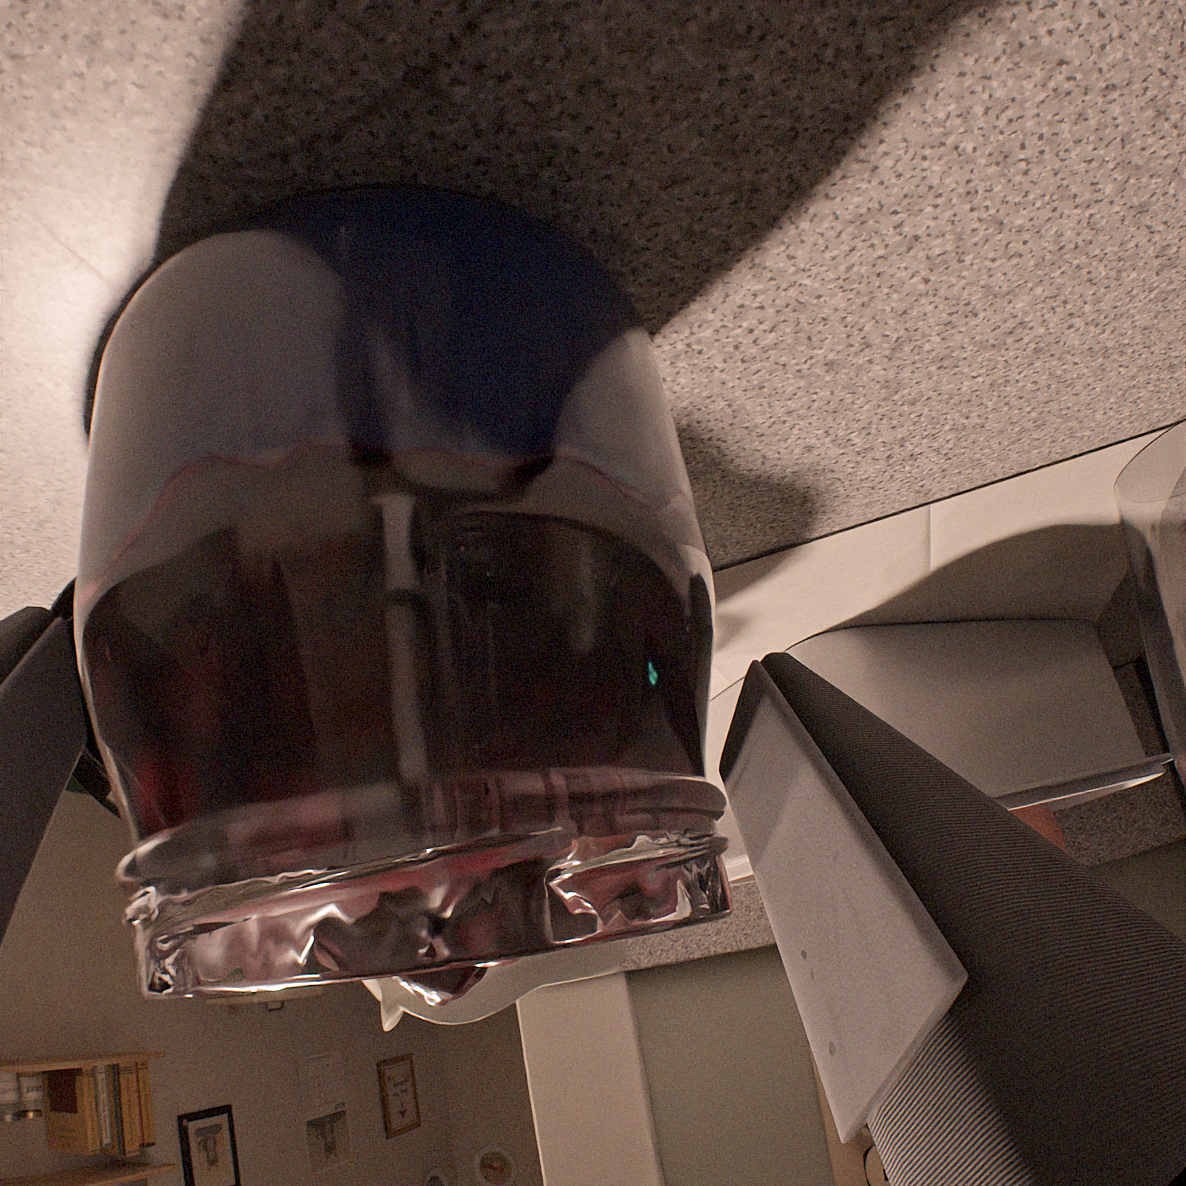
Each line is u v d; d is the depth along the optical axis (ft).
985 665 0.917
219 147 0.281
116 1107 6.471
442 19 0.252
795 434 0.527
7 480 0.432
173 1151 7.457
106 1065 6.653
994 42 0.279
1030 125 0.318
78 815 7.942
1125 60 0.285
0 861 0.201
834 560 0.716
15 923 6.810
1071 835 1.328
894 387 0.493
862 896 0.200
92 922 7.658
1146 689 1.416
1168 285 0.428
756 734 0.274
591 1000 1.544
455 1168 12.050
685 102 0.297
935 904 0.183
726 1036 1.477
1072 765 0.894
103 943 7.693
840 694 0.263
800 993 0.226
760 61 0.283
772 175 0.335
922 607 0.874
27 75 0.234
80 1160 6.405
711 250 0.371
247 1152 8.383
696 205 0.345
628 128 0.305
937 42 0.279
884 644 0.886
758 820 0.266
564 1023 1.545
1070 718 0.929
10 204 0.279
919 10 0.266
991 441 0.572
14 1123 5.949
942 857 0.193
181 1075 7.981
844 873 0.210
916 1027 0.170
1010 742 0.876
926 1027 0.169
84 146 0.266
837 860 0.214
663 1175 1.412
